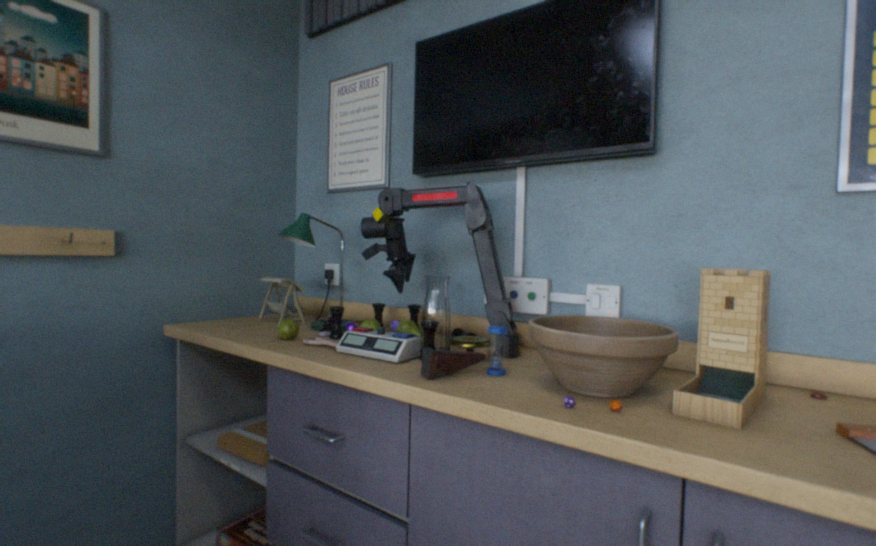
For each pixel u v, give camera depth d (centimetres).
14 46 123.3
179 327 150.9
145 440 155.1
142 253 152.0
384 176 166.6
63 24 131.5
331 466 109.2
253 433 156.4
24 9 124.6
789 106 98.3
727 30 104.8
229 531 158.3
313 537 108.8
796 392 93.1
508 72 130.4
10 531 128.2
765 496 56.9
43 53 128.2
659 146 113.7
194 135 163.8
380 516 100.1
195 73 163.0
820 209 95.5
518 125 128.8
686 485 64.5
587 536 72.9
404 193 125.6
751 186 102.6
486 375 100.7
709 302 87.4
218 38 169.1
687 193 110.2
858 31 90.4
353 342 117.7
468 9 146.3
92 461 143.1
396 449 96.8
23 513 130.3
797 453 63.0
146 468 155.7
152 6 151.0
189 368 161.2
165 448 160.4
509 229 138.8
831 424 74.9
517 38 128.6
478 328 142.9
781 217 99.4
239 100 176.7
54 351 134.4
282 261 195.5
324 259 188.9
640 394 89.1
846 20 91.5
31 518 131.8
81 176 137.7
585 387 86.1
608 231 121.4
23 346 128.8
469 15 146.1
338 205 183.5
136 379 152.1
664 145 113.0
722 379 89.5
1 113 121.9
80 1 134.4
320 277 190.6
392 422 97.4
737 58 103.7
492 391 88.8
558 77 121.7
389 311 164.8
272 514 123.8
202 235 167.7
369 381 97.7
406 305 163.2
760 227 101.7
